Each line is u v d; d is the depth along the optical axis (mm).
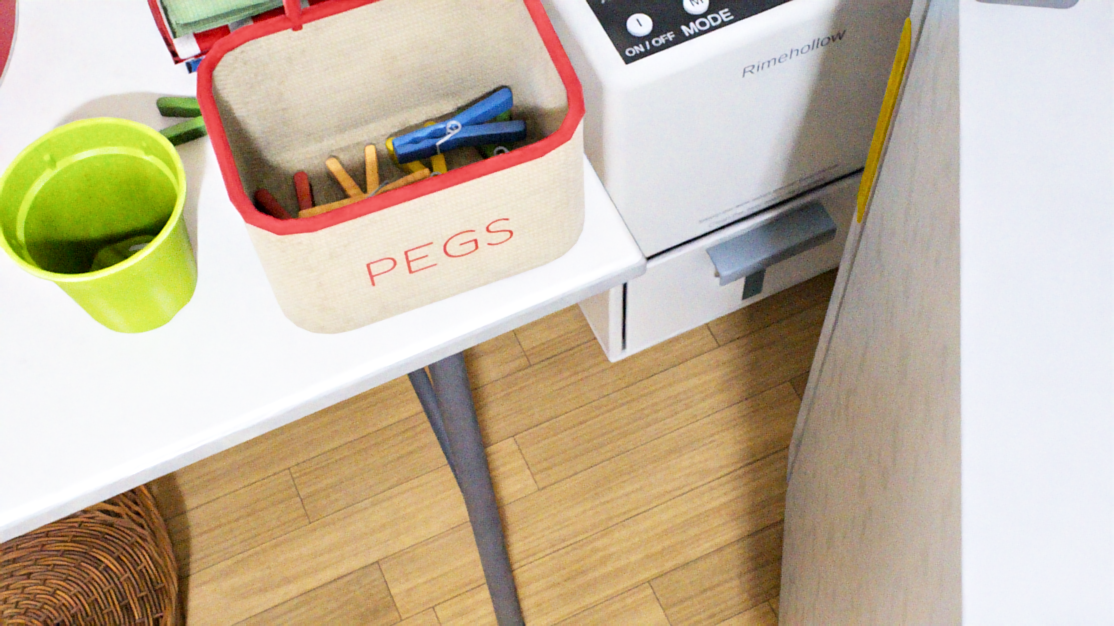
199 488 1524
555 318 1609
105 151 711
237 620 1452
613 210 762
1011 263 638
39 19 843
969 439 598
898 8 1195
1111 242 642
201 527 1503
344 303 701
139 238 762
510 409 1556
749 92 1203
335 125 775
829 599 1007
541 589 1455
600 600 1447
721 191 1324
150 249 659
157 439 706
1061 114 677
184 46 792
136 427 710
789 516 1408
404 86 769
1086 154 665
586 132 1236
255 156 763
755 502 1492
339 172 762
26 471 700
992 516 581
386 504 1507
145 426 710
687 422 1540
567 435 1538
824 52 1202
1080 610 560
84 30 837
